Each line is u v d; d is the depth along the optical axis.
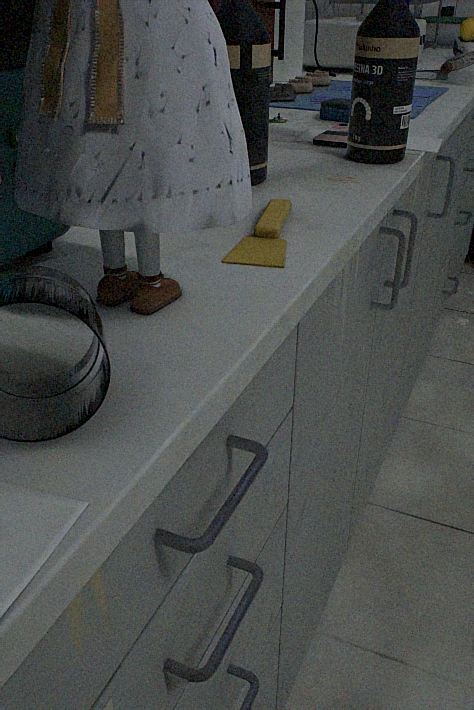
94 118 0.423
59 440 0.388
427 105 1.405
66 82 0.430
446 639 1.290
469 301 2.635
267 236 0.680
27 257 0.638
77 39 0.420
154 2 0.404
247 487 0.504
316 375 0.795
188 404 0.421
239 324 0.518
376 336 1.132
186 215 0.442
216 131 0.432
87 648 0.403
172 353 0.478
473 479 1.702
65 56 0.425
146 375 0.451
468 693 1.193
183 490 0.490
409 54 0.892
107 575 0.407
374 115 0.927
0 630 0.276
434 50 2.455
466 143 1.840
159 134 0.422
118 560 0.417
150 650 0.496
